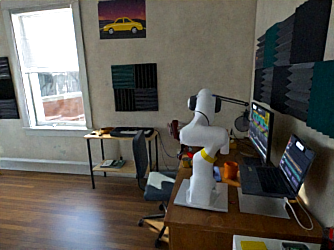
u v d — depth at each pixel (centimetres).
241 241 80.9
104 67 277.6
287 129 138.1
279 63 144.3
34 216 225.8
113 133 254.9
